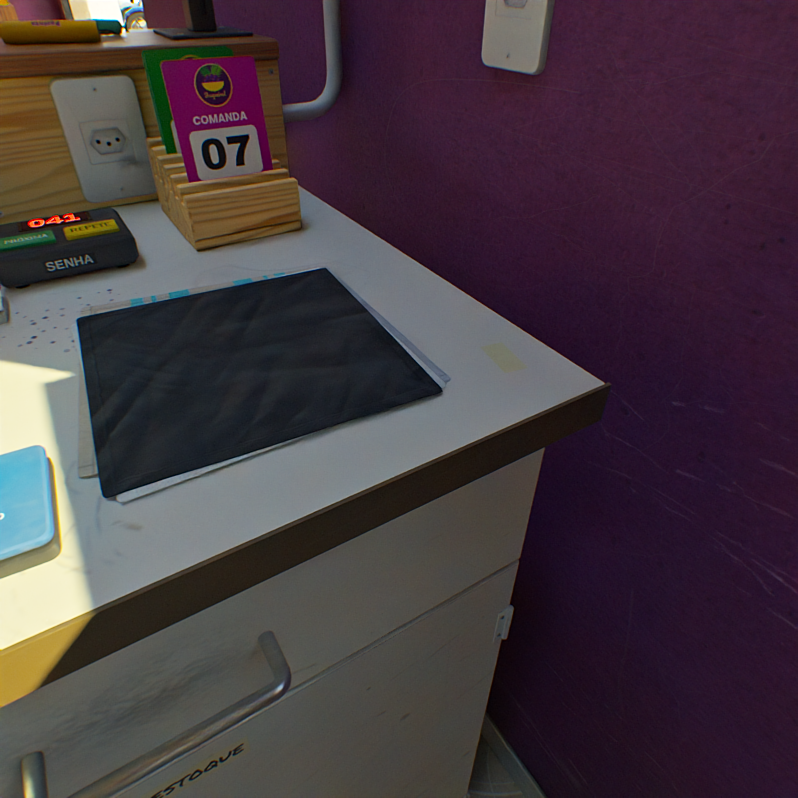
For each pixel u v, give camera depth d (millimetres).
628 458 538
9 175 568
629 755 687
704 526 487
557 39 461
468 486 382
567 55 458
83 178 596
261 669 364
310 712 430
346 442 323
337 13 706
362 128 762
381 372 370
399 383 361
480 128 570
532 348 403
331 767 505
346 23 716
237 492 292
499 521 432
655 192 430
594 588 644
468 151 596
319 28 777
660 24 388
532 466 415
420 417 341
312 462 310
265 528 273
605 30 423
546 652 778
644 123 420
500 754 1012
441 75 595
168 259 521
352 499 288
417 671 496
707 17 362
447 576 434
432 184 667
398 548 376
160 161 552
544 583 729
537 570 733
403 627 442
